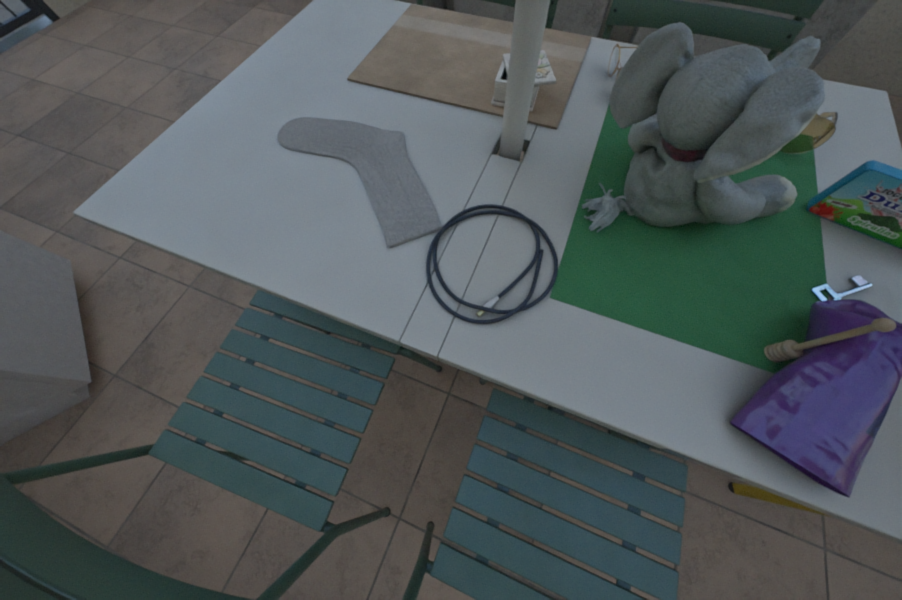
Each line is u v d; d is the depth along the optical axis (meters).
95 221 0.456
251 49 1.965
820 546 0.873
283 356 0.673
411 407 1.049
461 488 0.564
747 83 0.270
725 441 0.318
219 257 0.424
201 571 0.877
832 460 0.273
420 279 0.404
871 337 0.279
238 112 0.552
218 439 0.607
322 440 0.602
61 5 2.159
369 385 0.644
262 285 0.405
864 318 0.292
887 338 0.272
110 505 0.948
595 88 0.560
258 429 1.030
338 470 0.580
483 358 0.359
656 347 0.360
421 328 0.376
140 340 1.168
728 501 0.921
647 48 0.334
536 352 0.361
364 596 0.847
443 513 0.922
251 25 2.084
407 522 0.916
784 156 0.481
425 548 0.599
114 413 1.060
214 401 0.637
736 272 0.399
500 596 0.501
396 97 0.560
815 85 0.235
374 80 0.576
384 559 0.880
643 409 0.333
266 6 2.185
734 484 0.913
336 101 0.559
